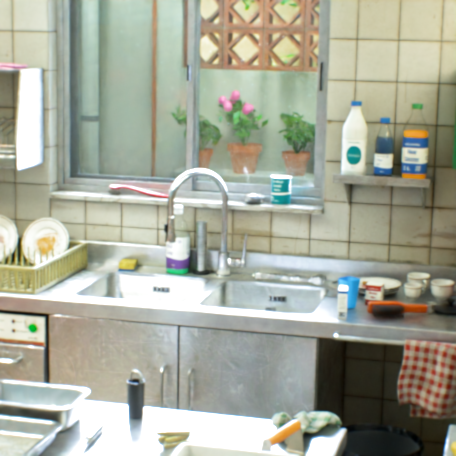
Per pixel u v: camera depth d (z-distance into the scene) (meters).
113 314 3.790
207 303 3.954
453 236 4.085
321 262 4.202
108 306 3.789
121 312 3.781
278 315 3.672
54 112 4.439
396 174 4.098
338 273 4.193
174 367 3.776
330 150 4.142
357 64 4.065
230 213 4.278
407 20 3.996
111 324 3.806
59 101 4.451
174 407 3.801
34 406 2.603
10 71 4.196
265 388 3.709
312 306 4.120
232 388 3.738
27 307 3.864
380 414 4.267
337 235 4.190
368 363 4.244
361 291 4.000
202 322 3.716
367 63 4.056
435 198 4.078
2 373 3.954
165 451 2.519
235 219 4.277
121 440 2.579
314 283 4.131
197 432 2.639
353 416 4.294
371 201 4.137
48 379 3.948
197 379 3.763
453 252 4.095
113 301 3.837
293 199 4.285
